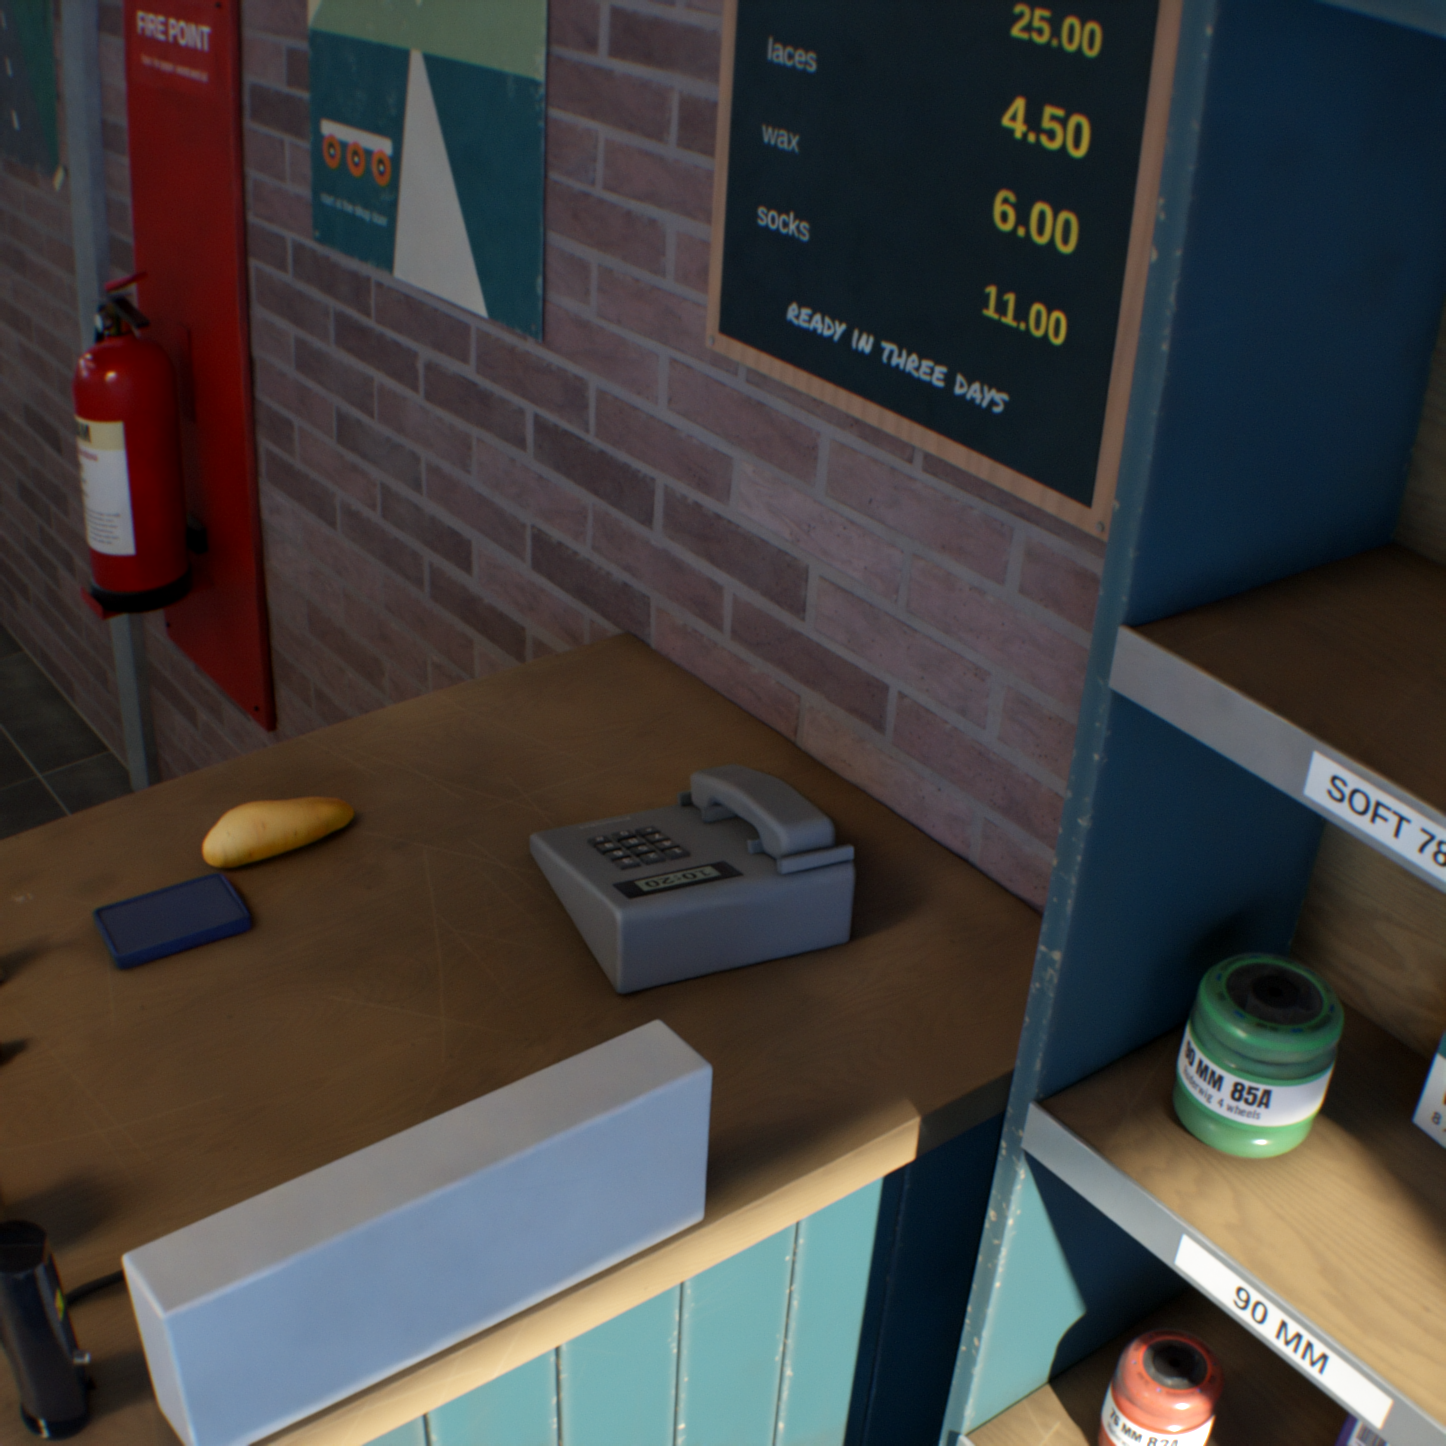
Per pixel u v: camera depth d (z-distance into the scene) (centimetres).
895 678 153.4
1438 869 82.5
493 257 176.9
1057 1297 131.0
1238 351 87.9
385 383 205.2
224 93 208.9
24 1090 125.5
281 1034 131.9
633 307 162.5
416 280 190.3
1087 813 101.0
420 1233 103.1
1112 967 111.2
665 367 162.7
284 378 225.5
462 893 146.4
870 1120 128.4
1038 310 122.6
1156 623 94.9
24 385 315.6
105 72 241.2
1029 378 125.8
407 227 187.9
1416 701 90.5
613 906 134.0
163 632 294.3
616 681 174.0
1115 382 120.0
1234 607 97.2
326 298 209.7
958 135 121.7
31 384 312.1
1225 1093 107.8
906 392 136.2
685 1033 134.5
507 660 204.7
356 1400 106.7
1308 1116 109.0
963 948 144.3
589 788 159.2
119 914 140.0
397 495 211.8
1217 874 113.6
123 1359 107.5
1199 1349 128.2
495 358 184.0
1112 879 105.9
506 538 195.4
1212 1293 105.6
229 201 217.6
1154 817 105.4
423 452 203.6
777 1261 134.4
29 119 271.8
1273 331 88.9
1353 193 87.0
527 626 198.6
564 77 157.5
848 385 141.0
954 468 138.1
